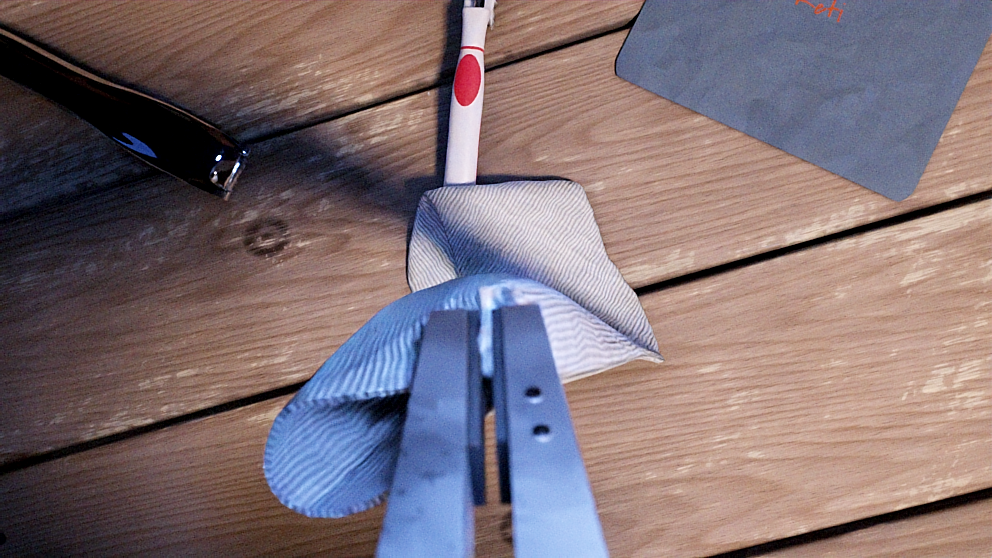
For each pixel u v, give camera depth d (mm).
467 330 115
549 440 92
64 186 401
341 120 387
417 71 384
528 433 93
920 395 345
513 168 375
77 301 395
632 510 355
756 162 362
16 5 413
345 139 386
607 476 357
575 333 160
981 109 352
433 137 381
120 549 381
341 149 386
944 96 352
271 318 382
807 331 352
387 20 389
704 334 358
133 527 381
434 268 370
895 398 346
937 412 343
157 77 400
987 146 350
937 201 352
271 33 395
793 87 361
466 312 119
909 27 358
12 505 390
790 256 356
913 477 342
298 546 371
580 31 378
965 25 354
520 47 379
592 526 80
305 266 383
